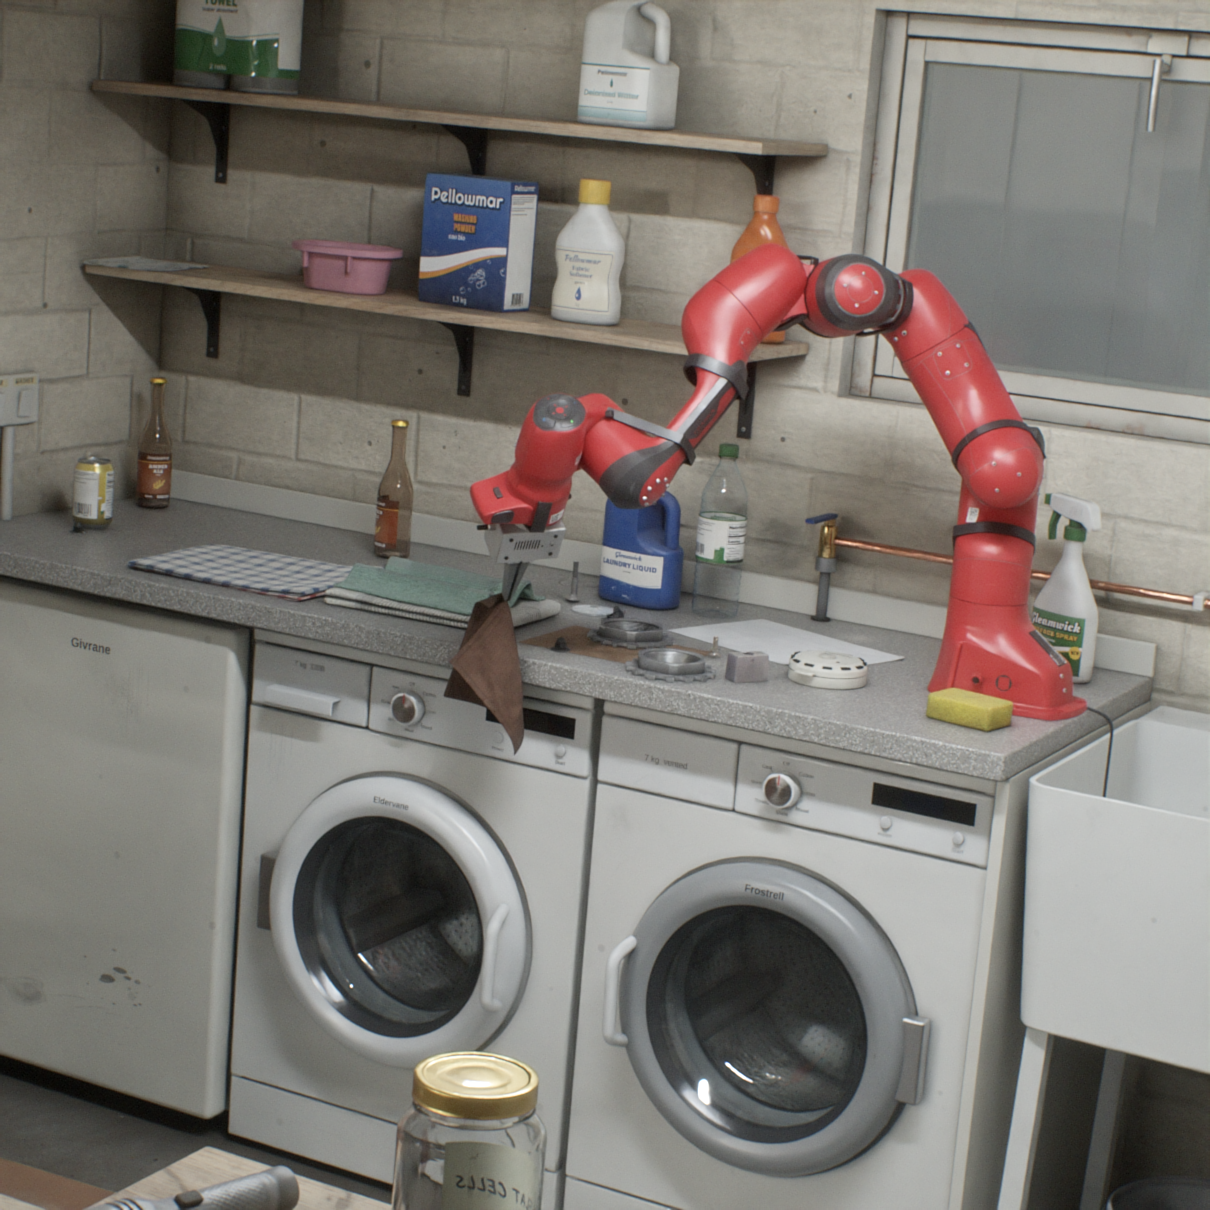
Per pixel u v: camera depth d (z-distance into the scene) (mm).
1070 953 3522
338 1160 4181
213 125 4681
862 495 4217
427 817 3947
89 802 4282
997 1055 3663
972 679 3733
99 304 4673
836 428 4222
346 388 4663
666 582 4201
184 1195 1659
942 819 3591
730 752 3734
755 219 4130
